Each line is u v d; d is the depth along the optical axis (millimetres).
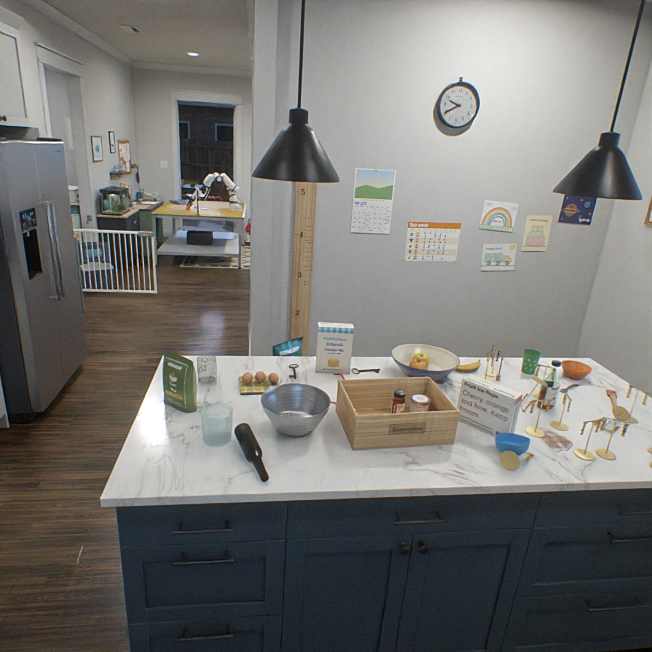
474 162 3607
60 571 2171
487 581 1659
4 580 2111
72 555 2257
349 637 1670
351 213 3625
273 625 1595
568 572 1693
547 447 1689
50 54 5141
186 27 5594
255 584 1535
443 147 3542
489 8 3266
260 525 1448
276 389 1752
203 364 1912
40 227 3128
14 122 3200
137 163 9031
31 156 2988
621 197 1564
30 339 3034
